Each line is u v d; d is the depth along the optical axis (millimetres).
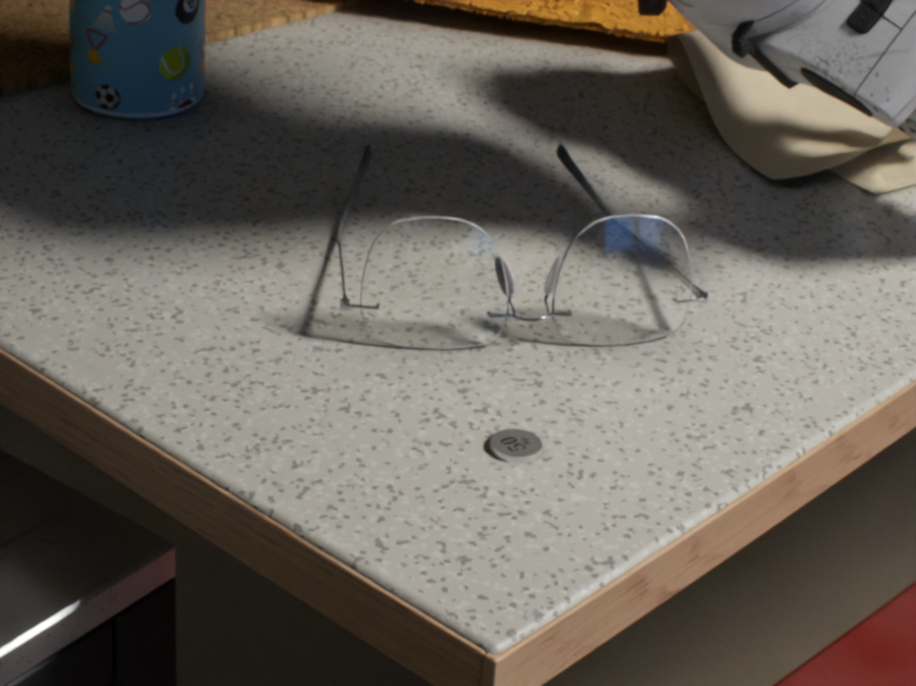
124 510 1925
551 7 1027
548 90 973
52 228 808
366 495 656
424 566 623
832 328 779
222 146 889
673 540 648
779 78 784
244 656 1743
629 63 1012
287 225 825
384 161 887
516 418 704
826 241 847
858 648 1054
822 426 713
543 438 694
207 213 829
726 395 728
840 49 752
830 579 1903
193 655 1739
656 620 1829
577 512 655
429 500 656
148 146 884
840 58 752
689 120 952
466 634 596
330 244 812
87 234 806
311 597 640
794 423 714
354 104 941
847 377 745
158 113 909
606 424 705
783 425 712
